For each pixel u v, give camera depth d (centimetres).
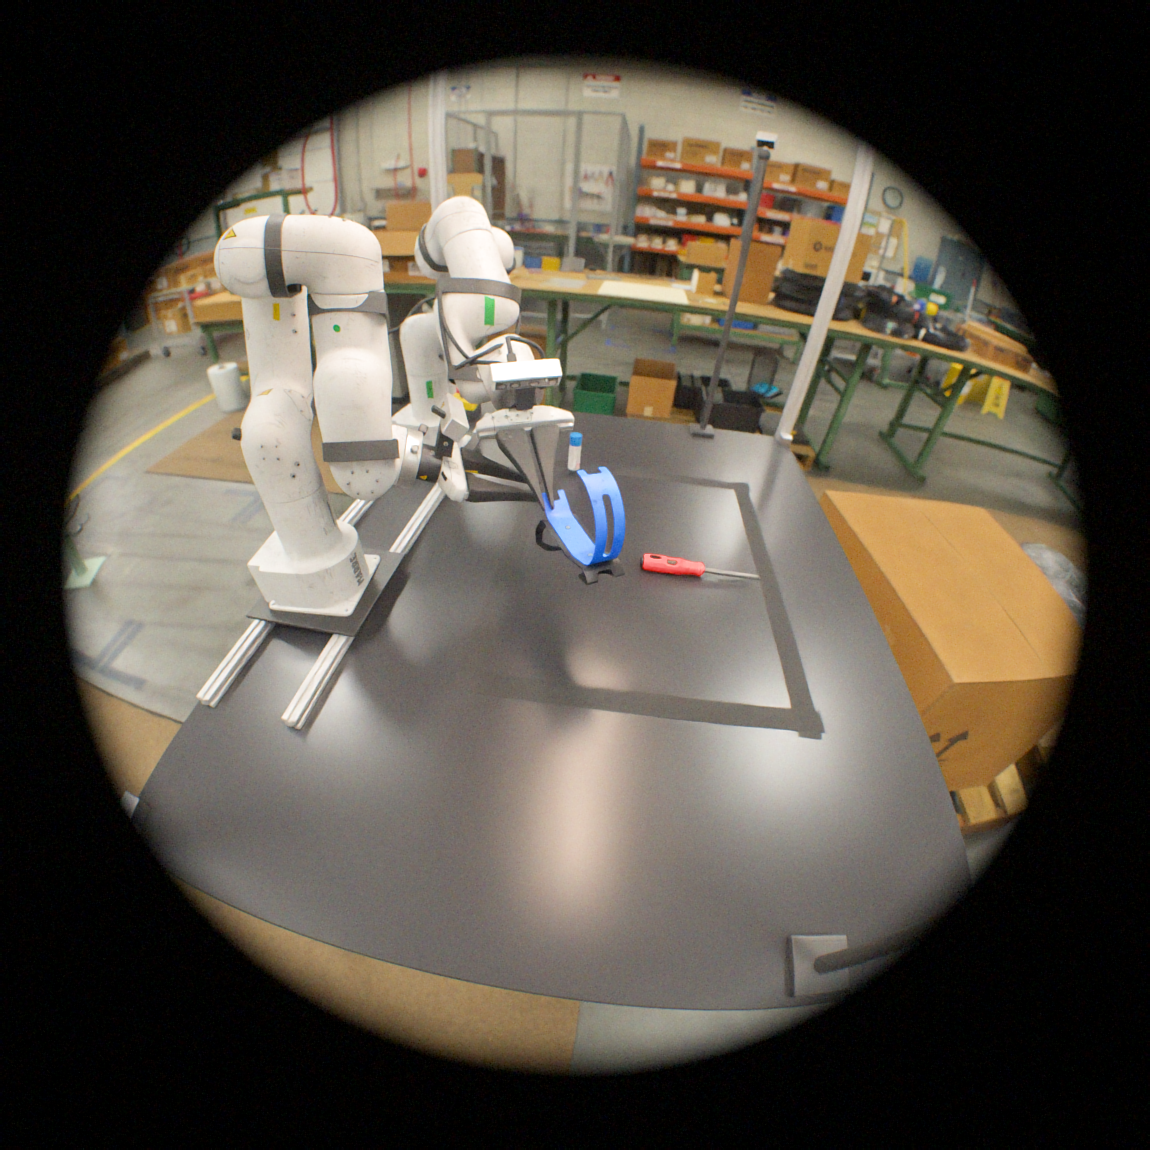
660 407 290.8
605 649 63.9
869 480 277.3
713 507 94.2
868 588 102.6
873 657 65.6
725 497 97.6
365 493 51.2
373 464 49.2
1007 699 79.8
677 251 570.4
